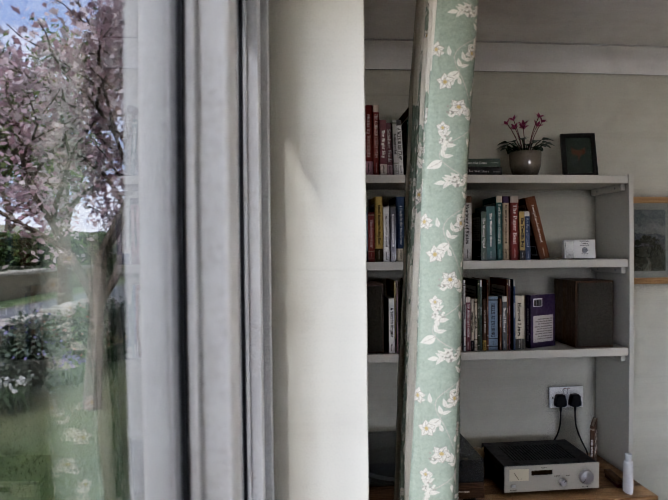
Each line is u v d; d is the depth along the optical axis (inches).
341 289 40.28
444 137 41.45
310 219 40.08
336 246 40.22
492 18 78.39
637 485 79.28
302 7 39.89
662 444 93.46
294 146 39.96
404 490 45.37
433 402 41.12
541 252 82.93
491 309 82.59
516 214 82.47
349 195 40.25
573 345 84.07
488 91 90.88
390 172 81.40
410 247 47.58
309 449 40.25
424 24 46.38
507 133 91.15
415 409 41.73
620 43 87.93
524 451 82.97
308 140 40.02
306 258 40.10
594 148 86.59
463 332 82.00
